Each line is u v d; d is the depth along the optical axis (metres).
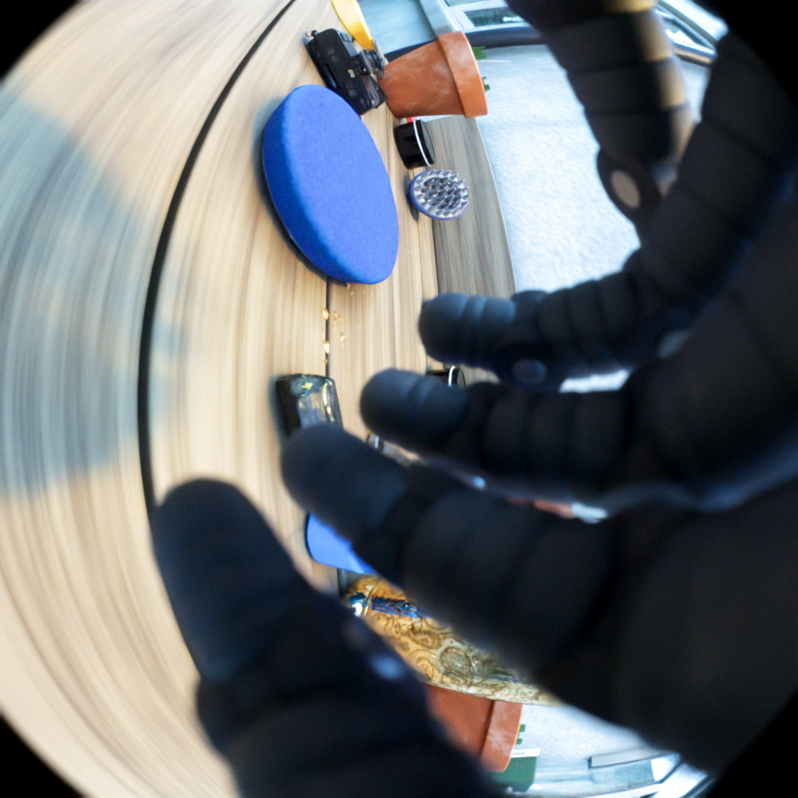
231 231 0.103
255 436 0.119
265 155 0.108
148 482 0.076
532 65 0.400
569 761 0.287
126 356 0.066
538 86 0.403
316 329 0.164
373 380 0.051
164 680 0.051
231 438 0.107
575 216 0.403
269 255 0.127
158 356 0.078
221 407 0.103
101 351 0.058
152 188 0.064
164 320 0.079
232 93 0.083
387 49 0.576
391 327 0.270
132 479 0.065
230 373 0.108
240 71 0.084
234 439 0.108
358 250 0.159
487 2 0.456
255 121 0.102
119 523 0.058
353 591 0.166
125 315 0.065
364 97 0.166
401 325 0.298
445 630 0.126
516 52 0.411
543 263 0.429
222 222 0.098
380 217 0.192
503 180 0.452
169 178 0.069
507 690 0.095
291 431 0.130
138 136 0.051
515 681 0.095
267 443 0.126
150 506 0.076
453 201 0.358
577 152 0.389
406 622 0.137
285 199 0.117
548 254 0.425
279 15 0.092
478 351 0.050
